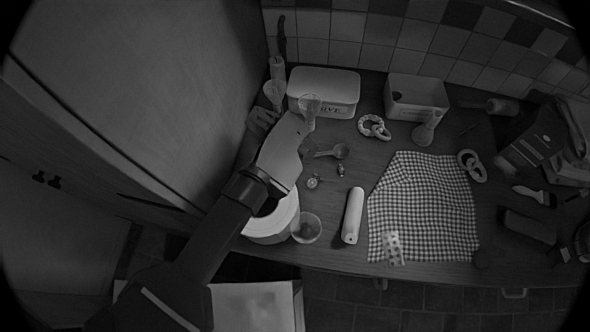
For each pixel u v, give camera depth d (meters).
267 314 0.485
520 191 0.529
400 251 0.502
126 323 0.183
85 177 0.374
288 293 0.504
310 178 0.591
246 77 0.626
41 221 0.781
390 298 1.219
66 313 0.695
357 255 0.509
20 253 0.669
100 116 0.223
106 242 1.182
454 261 0.484
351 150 0.628
